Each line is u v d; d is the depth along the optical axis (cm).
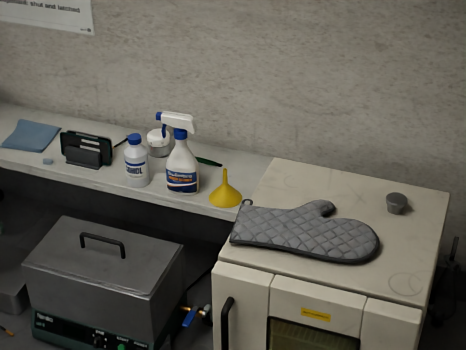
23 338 199.1
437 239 159.8
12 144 212.3
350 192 172.9
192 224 228.9
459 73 176.5
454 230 201.7
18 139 214.4
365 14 176.6
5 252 211.7
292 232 157.6
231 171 203.1
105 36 205.7
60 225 195.9
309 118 198.0
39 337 196.4
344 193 172.6
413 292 147.4
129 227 235.6
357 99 189.9
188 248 227.9
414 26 174.0
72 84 219.2
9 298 201.6
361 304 145.7
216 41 194.6
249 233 157.5
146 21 198.5
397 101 186.3
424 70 179.3
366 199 170.8
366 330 147.5
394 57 180.1
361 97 189.2
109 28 203.8
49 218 239.1
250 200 168.2
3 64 224.1
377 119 191.1
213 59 198.0
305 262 154.4
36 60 218.9
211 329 202.1
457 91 179.3
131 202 232.6
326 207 165.0
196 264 222.3
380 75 184.0
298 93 194.9
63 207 243.5
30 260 185.2
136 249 188.5
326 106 194.2
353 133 195.9
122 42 204.9
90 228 194.9
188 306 197.0
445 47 174.2
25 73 223.1
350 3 176.3
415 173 196.1
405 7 172.2
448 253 206.6
